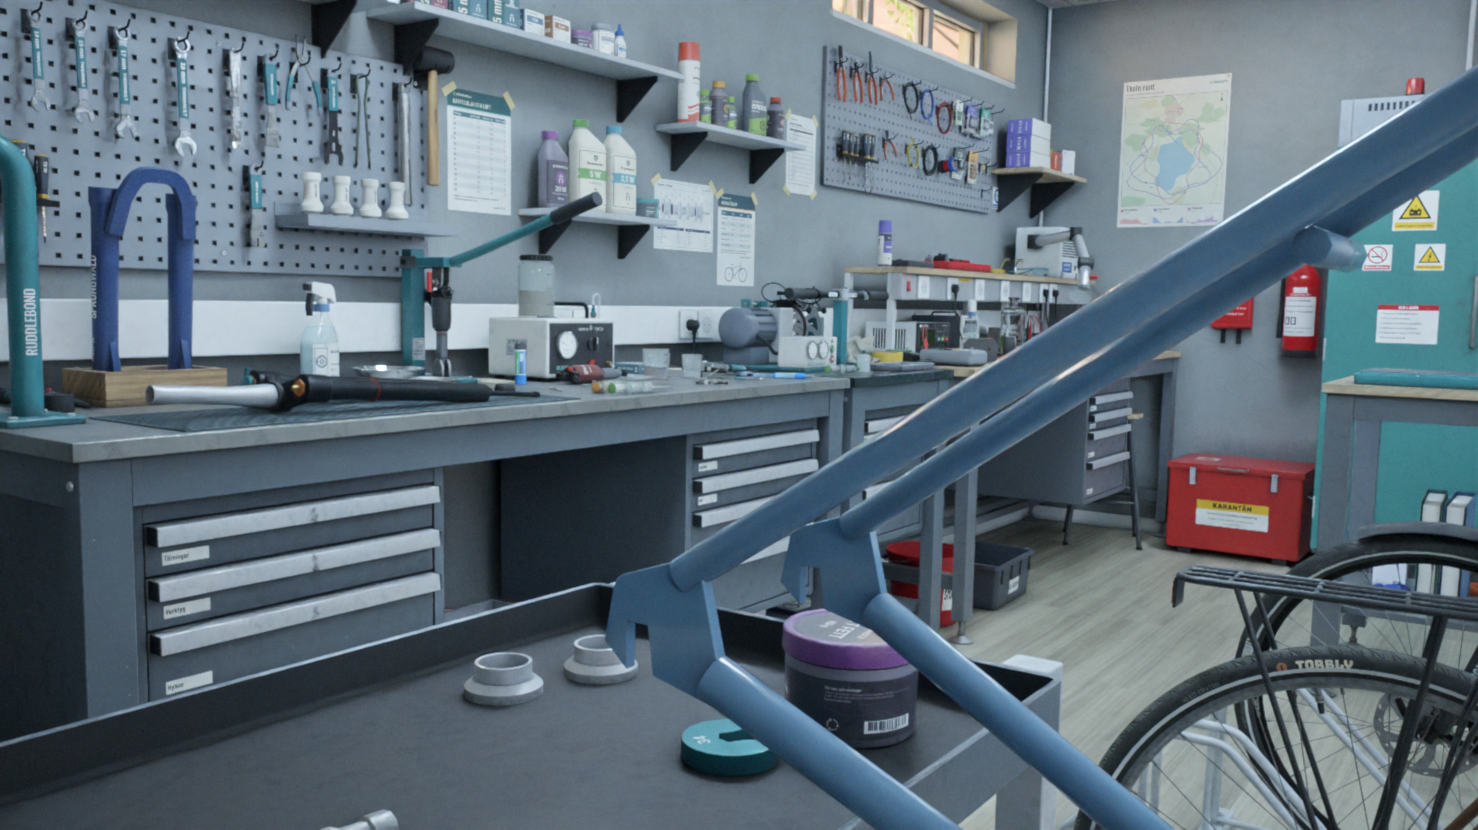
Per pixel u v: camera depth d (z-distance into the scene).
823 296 3.447
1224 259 0.359
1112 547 5.446
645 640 0.828
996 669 0.695
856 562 0.567
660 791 0.574
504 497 3.012
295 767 0.594
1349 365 4.756
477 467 3.046
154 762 0.597
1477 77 0.326
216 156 2.388
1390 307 4.657
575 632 0.844
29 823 0.527
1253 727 2.358
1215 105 5.528
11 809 0.540
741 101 3.870
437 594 2.094
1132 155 5.764
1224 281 0.434
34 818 0.532
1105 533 5.782
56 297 2.173
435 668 0.752
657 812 0.550
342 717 0.666
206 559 1.733
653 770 0.599
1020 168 5.436
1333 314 4.776
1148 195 5.734
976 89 5.328
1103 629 4.051
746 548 0.443
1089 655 3.744
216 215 2.397
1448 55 4.981
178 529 1.669
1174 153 5.649
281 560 1.808
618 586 0.480
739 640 0.803
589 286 3.341
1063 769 0.494
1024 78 5.765
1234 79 5.474
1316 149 5.296
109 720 0.585
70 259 2.171
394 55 2.742
